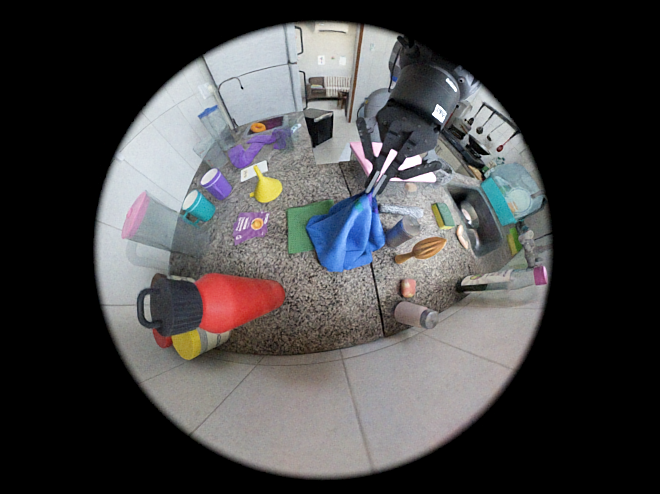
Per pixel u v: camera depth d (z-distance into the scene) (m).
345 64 1.625
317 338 0.261
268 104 0.536
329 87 2.170
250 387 0.129
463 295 0.274
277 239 0.328
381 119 0.098
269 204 0.359
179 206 0.312
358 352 0.227
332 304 0.284
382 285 0.294
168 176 0.240
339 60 1.502
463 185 0.414
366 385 0.125
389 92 0.246
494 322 0.105
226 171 0.420
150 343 0.122
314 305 0.284
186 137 0.269
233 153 0.448
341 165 0.405
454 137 0.710
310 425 0.068
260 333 0.262
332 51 1.226
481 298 0.208
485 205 0.404
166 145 0.191
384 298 0.285
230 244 0.325
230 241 0.328
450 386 0.063
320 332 0.266
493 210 0.387
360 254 0.284
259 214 0.344
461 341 0.124
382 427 0.052
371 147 0.128
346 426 0.063
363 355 0.211
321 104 2.441
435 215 0.348
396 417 0.059
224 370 0.162
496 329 0.089
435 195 0.380
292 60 0.282
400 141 0.107
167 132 0.173
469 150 0.644
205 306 0.083
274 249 0.321
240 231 0.326
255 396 0.110
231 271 0.304
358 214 0.206
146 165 0.143
